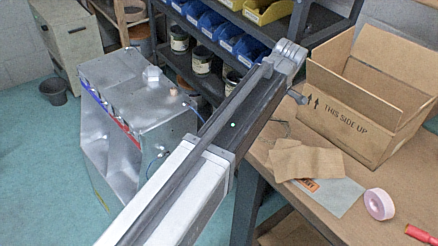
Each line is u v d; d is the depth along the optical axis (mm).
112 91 1296
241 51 1533
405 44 1008
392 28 1298
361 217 899
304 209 927
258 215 1898
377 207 897
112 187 1490
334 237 877
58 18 2124
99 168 1567
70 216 1871
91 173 1719
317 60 1008
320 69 931
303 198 928
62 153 2150
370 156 977
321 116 1044
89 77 1347
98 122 1633
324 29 1348
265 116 660
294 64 744
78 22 2137
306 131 1092
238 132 584
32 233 1809
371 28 1059
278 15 1380
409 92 1033
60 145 2192
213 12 1669
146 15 2273
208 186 500
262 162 1003
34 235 1802
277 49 770
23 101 2448
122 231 451
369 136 949
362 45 1086
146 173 1271
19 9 2286
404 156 1038
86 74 1358
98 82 1328
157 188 495
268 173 993
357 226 882
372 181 974
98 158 1607
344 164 1009
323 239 1567
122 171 1566
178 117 1234
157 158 1253
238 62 1527
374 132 932
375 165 979
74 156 2136
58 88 2442
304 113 1092
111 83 1326
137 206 475
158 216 463
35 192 1966
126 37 2191
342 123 997
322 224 893
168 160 529
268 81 678
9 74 2483
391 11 1274
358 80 1136
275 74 694
